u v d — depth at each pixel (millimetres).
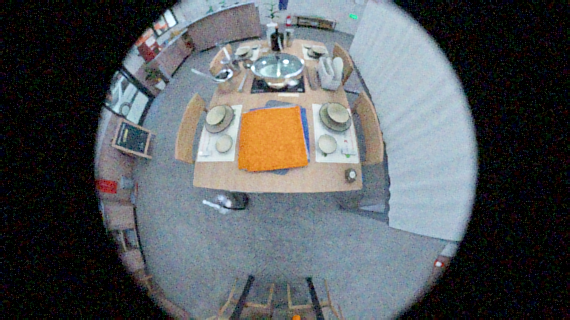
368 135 550
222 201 757
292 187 473
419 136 292
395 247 984
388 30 221
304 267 994
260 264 998
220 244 1035
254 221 1110
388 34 243
